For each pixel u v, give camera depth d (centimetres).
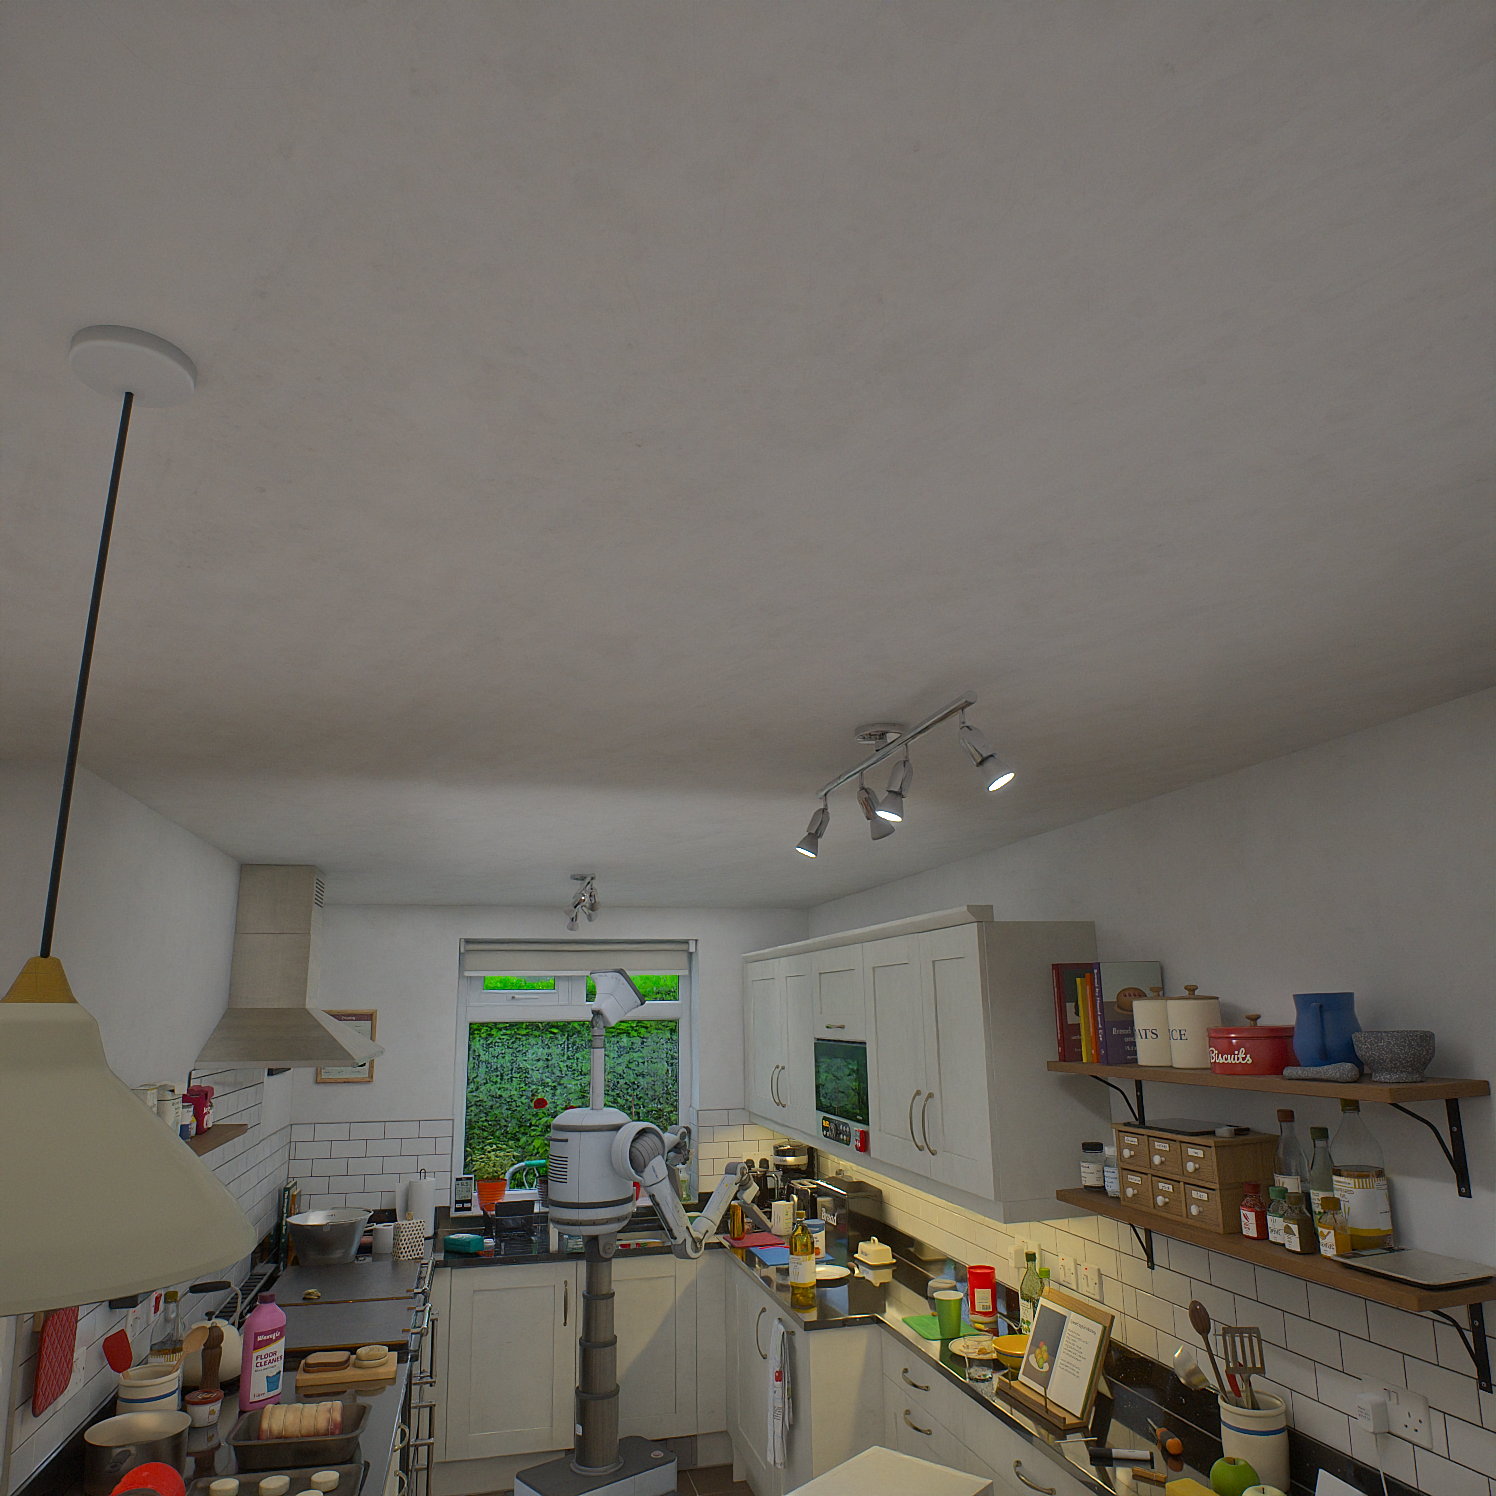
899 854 355.0
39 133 57.9
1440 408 89.1
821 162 62.2
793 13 52.4
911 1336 303.6
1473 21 52.3
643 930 520.5
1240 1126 221.5
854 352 81.0
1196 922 244.9
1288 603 134.1
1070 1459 216.8
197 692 163.2
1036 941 280.7
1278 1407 204.9
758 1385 379.2
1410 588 129.5
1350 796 201.5
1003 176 63.4
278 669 153.1
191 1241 61.1
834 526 110.8
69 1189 57.8
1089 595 130.7
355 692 164.9
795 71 55.8
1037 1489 226.9
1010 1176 263.0
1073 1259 284.4
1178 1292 241.7
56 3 50.1
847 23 53.0
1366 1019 194.8
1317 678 166.3
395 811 263.7
